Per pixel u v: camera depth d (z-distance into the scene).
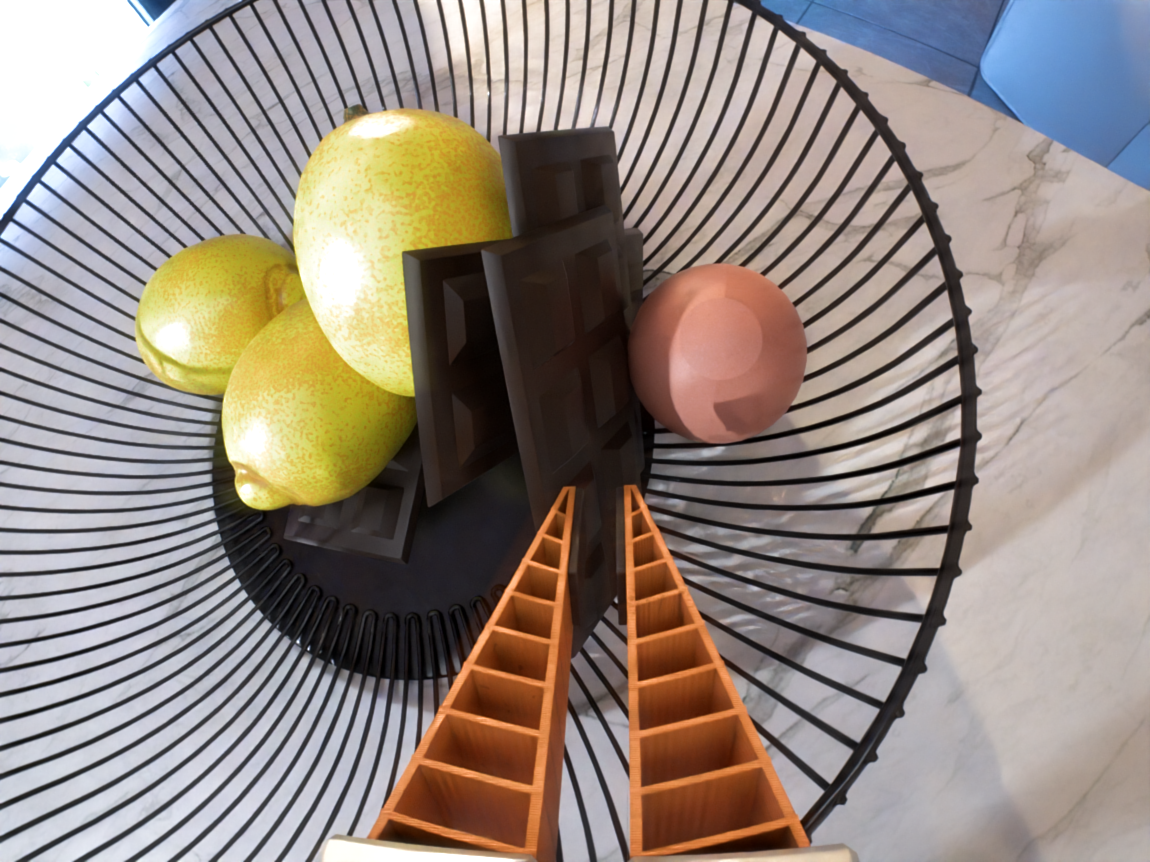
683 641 0.106
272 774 0.234
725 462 0.234
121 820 0.234
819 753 0.212
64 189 0.381
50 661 0.196
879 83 0.302
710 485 0.249
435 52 0.353
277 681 0.247
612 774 0.220
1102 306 0.247
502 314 0.141
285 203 0.329
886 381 0.252
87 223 0.361
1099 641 0.205
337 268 0.155
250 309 0.229
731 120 0.304
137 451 0.293
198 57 0.402
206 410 0.286
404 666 0.239
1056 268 0.256
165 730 0.246
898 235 0.272
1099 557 0.215
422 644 0.243
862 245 0.185
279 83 0.369
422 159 0.151
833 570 0.174
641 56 0.328
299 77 0.367
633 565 0.123
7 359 0.335
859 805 0.203
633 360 0.192
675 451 0.255
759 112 0.304
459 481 0.158
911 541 0.230
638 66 0.325
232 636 0.256
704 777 0.079
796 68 0.312
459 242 0.157
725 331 0.166
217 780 0.236
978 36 1.248
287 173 0.337
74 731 0.250
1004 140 0.282
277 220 0.326
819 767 0.210
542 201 0.157
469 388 0.155
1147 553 0.211
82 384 0.315
